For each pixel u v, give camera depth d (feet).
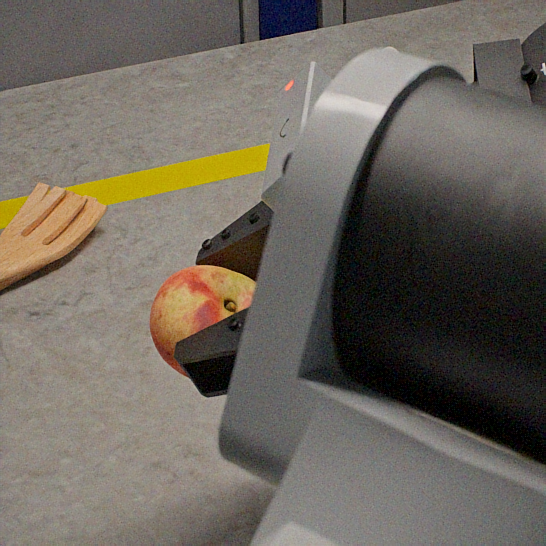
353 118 0.834
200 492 2.694
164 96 3.896
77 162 3.640
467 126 0.821
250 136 3.716
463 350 0.795
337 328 0.846
